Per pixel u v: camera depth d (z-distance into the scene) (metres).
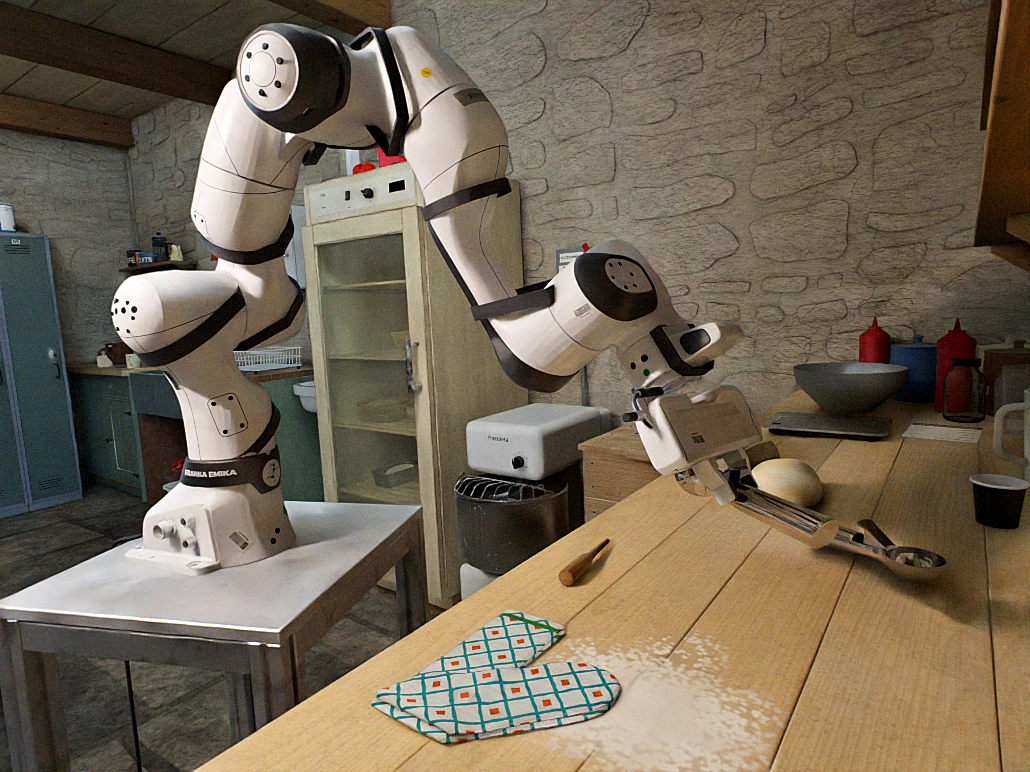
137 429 4.044
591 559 0.739
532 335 0.656
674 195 2.250
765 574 0.706
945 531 0.808
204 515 0.787
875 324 1.826
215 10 3.100
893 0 1.795
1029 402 0.953
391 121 0.643
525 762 0.434
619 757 0.433
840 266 1.968
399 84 0.616
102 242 4.680
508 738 0.458
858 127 1.893
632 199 2.350
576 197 2.500
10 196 4.237
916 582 0.656
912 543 0.775
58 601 0.726
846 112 1.899
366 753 0.450
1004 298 1.731
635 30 2.261
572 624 0.615
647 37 2.245
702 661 0.544
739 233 2.142
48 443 4.072
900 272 1.868
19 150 4.272
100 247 4.676
